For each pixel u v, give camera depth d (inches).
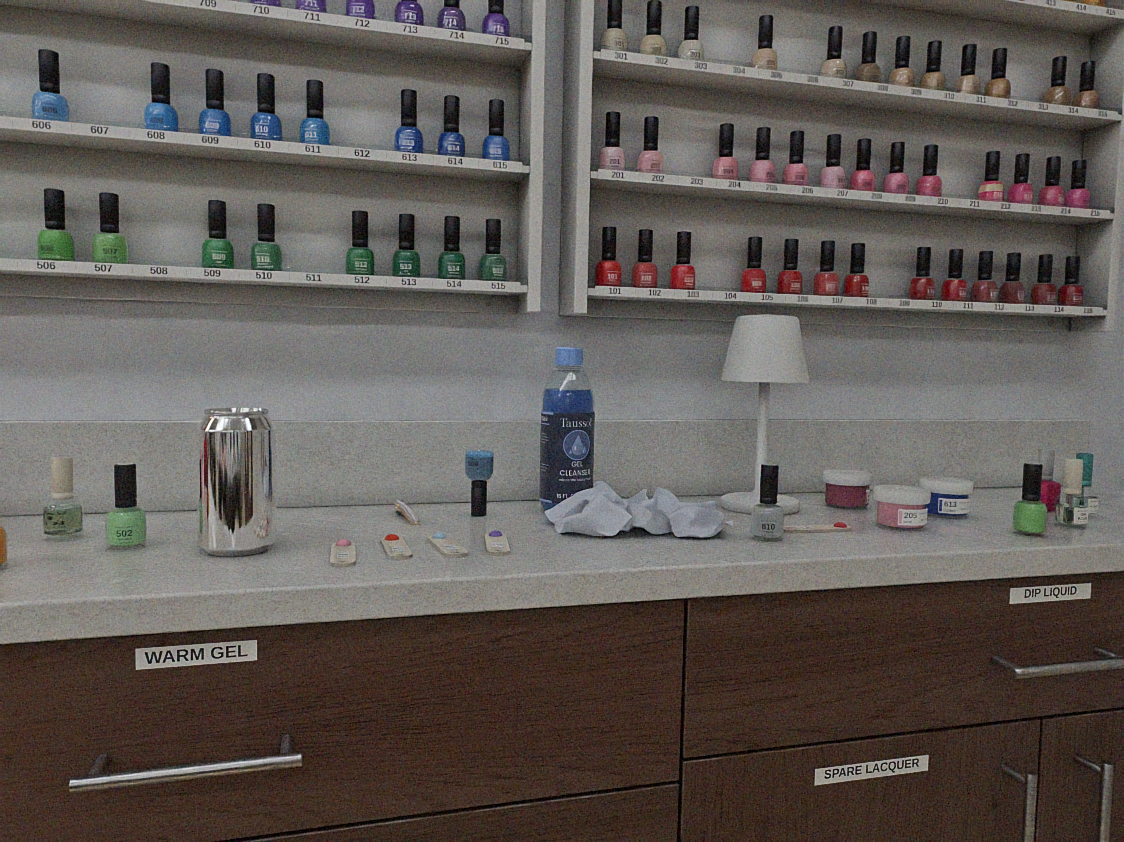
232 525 28.25
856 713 31.32
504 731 27.59
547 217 40.39
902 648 31.65
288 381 37.75
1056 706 33.91
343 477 38.06
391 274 38.10
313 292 37.36
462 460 39.49
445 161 36.03
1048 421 48.72
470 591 26.61
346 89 36.94
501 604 26.92
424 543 31.12
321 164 36.32
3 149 33.62
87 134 32.29
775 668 30.21
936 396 47.32
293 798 25.89
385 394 38.97
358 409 38.69
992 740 33.17
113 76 34.46
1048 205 45.73
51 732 23.89
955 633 32.27
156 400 36.33
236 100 35.78
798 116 43.02
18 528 32.34
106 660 24.12
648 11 39.16
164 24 34.77
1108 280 46.43
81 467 35.12
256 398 37.44
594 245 40.61
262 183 36.32
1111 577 34.16
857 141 43.00
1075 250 48.63
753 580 29.37
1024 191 44.99
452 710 27.05
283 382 37.69
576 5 37.78
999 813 33.55
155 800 24.80
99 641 24.03
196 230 35.76
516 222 39.48
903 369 46.58
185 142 33.23
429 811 27.11
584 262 38.10
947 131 45.51
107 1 32.62
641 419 42.39
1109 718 34.73
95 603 23.67
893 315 45.67
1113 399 50.79
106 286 35.11
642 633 28.67
